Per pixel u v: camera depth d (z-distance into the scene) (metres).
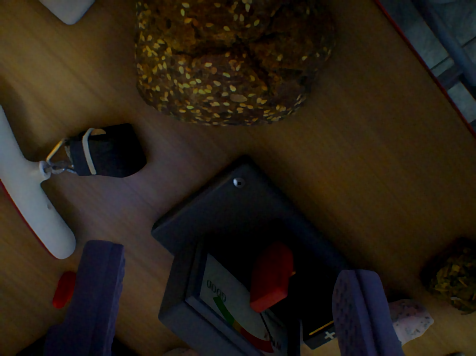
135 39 0.328
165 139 0.382
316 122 0.365
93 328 0.137
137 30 0.325
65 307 0.472
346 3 0.324
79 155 0.374
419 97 0.349
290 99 0.331
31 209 0.393
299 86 0.328
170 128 0.378
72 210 0.420
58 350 0.130
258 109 0.329
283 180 0.389
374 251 0.412
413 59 0.337
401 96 0.350
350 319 0.161
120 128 0.375
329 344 0.464
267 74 0.314
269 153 0.380
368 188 0.386
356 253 0.414
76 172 0.382
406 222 0.396
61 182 0.408
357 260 0.417
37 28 0.350
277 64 0.309
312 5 0.318
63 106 0.377
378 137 0.366
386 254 0.412
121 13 0.341
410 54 0.336
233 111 0.330
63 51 0.357
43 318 0.482
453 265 0.390
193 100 0.326
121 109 0.374
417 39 1.196
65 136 0.389
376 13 0.325
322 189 0.390
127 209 0.415
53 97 0.374
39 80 0.369
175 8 0.305
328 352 0.469
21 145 0.396
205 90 0.319
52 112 0.380
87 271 0.153
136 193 0.407
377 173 0.379
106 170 0.376
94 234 0.429
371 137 0.366
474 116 1.270
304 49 0.316
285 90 0.325
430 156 0.369
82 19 0.345
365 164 0.377
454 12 1.156
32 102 0.378
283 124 0.368
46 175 0.387
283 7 0.308
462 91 1.244
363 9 0.325
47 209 0.402
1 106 0.375
